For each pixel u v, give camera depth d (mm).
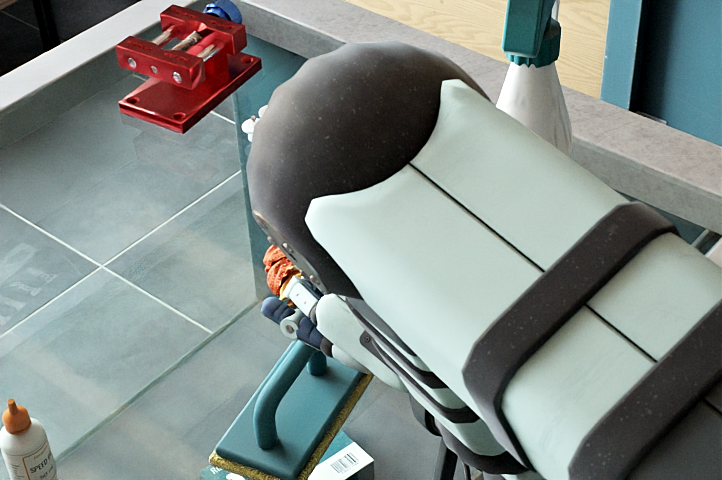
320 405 828
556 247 365
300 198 406
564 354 347
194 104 1111
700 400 329
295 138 407
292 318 781
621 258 355
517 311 356
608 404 336
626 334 345
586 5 2197
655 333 343
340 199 396
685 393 330
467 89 408
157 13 1260
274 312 786
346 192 399
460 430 560
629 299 350
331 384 842
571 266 358
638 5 2125
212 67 1142
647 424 328
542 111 830
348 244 390
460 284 368
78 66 1189
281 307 786
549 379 345
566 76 2309
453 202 383
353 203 394
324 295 762
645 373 336
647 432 327
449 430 594
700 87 2188
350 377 846
